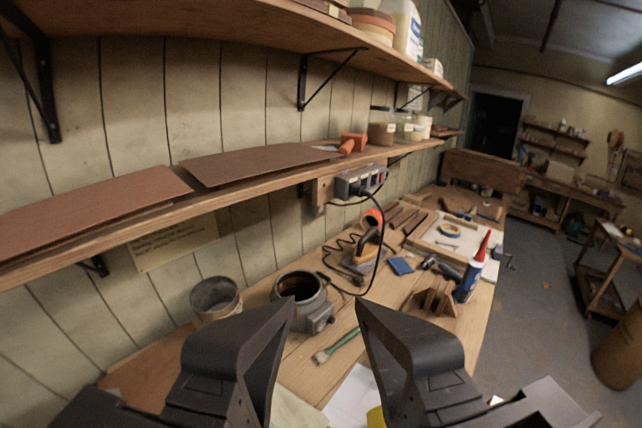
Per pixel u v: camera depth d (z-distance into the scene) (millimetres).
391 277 801
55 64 140
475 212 1435
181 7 198
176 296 472
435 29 1320
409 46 665
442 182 2080
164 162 389
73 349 214
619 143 2437
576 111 2939
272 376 78
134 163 330
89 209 166
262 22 318
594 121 2793
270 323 81
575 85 2811
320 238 978
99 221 153
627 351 823
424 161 1857
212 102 444
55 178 189
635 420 582
